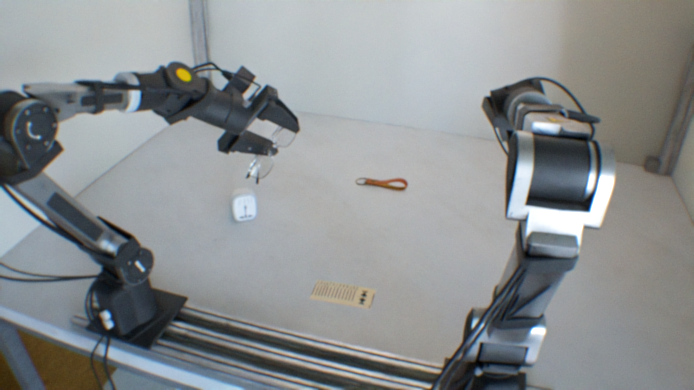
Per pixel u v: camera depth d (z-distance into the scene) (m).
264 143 0.912
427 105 1.532
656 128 1.375
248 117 0.837
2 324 0.949
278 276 0.986
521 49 1.375
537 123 0.489
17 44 0.931
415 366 0.789
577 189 0.460
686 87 1.258
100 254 0.724
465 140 1.521
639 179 1.369
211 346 0.821
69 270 0.965
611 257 1.067
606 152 0.453
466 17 1.372
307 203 1.205
